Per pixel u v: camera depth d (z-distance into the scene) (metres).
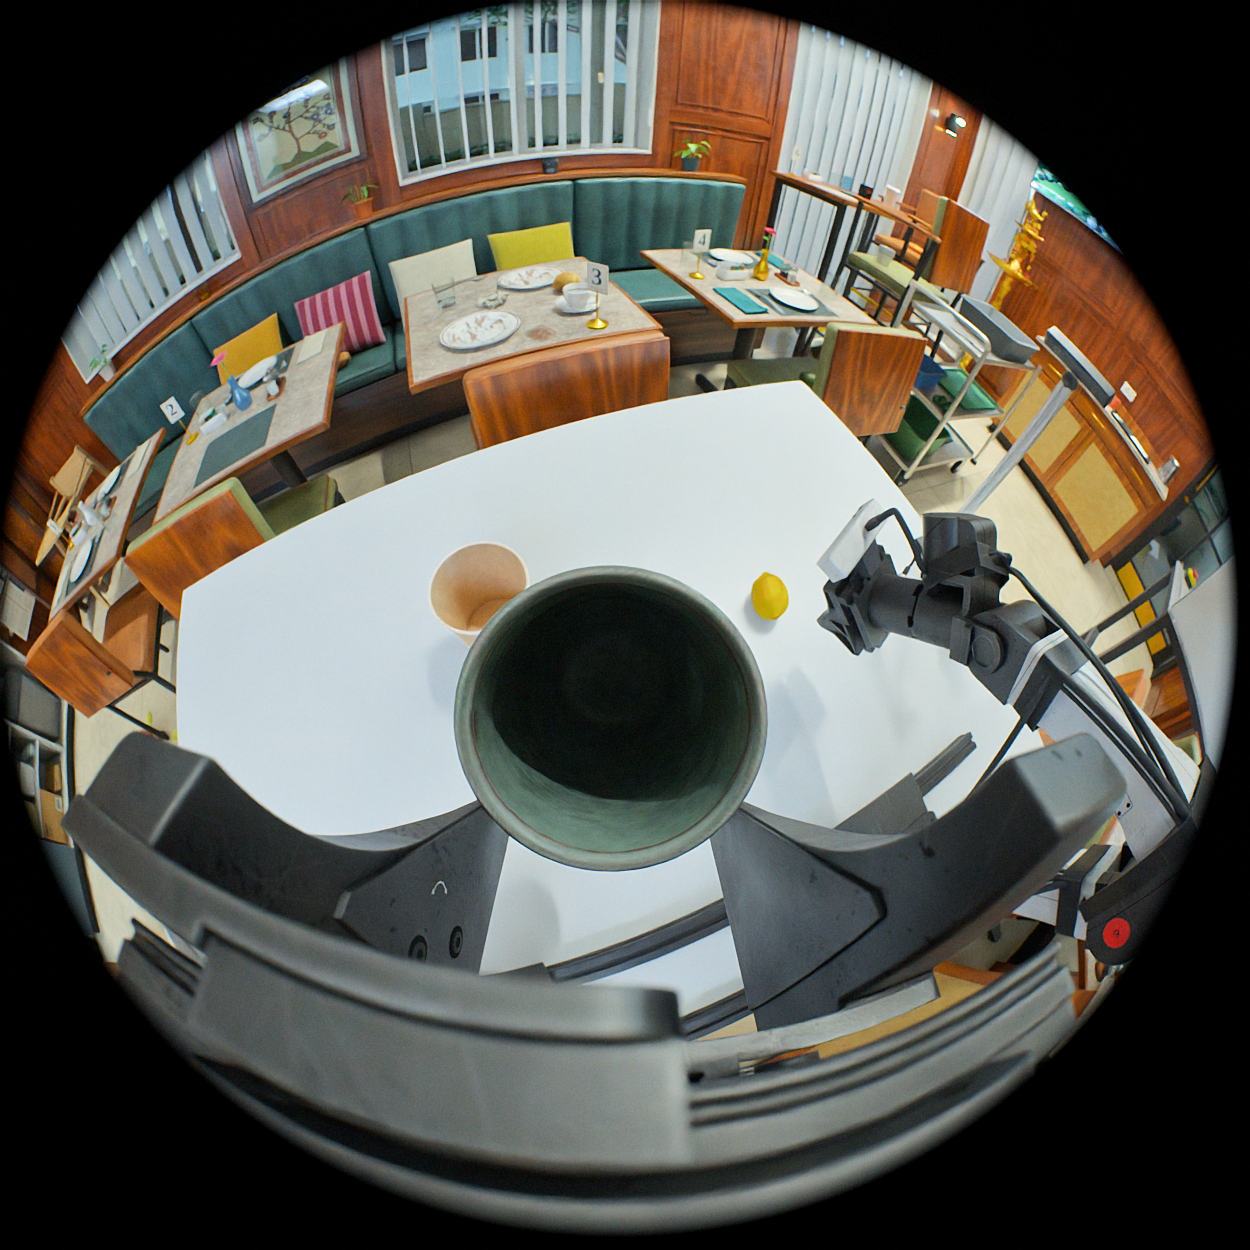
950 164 1.200
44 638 0.453
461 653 0.585
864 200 1.078
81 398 0.765
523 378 0.772
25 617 0.796
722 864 0.111
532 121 2.709
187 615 0.591
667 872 0.473
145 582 0.644
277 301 1.186
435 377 0.951
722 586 0.639
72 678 0.596
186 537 0.643
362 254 1.232
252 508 0.720
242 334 1.185
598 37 1.198
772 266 1.390
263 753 0.502
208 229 1.889
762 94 0.966
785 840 0.074
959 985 0.646
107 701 0.749
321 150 0.721
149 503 1.228
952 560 0.286
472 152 2.570
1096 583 1.704
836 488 0.736
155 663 0.959
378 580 0.631
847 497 0.728
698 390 2.060
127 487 0.860
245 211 0.766
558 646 0.207
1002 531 1.791
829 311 1.209
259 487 1.619
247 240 0.903
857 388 1.086
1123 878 0.089
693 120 1.137
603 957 0.400
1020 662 0.221
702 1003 0.394
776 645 0.602
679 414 0.800
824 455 0.773
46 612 1.134
